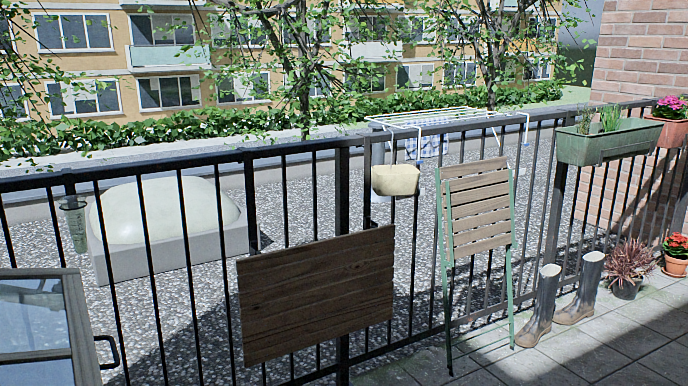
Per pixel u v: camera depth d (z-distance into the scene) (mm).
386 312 1938
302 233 3657
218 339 2421
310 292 1729
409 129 1879
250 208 1611
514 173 2257
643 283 2925
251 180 1586
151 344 2385
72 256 3301
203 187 3444
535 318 2402
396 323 2547
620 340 2399
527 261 3213
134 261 2966
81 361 874
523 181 4863
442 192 2008
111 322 2563
